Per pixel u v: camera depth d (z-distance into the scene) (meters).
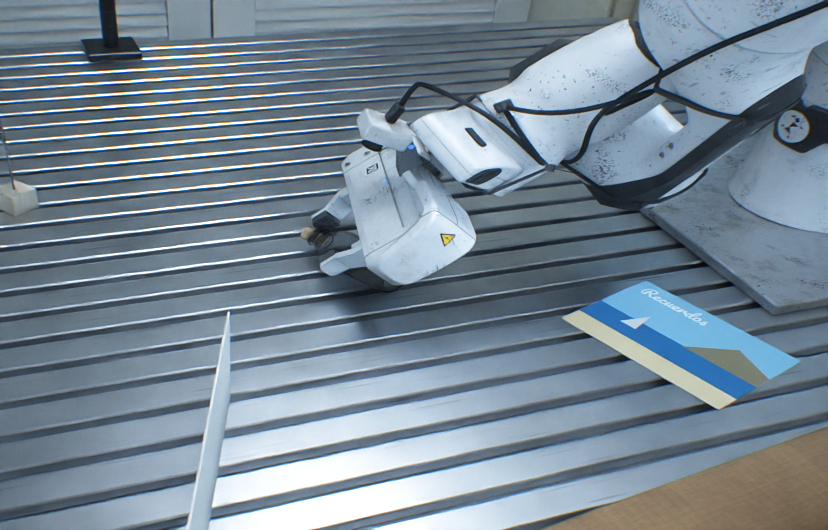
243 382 0.700
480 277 0.855
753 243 0.905
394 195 0.781
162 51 1.227
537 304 0.813
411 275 0.732
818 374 0.761
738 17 0.549
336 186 0.961
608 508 0.619
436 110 1.137
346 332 0.760
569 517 0.620
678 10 0.581
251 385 0.698
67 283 0.789
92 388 0.686
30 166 0.948
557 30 1.414
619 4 1.652
